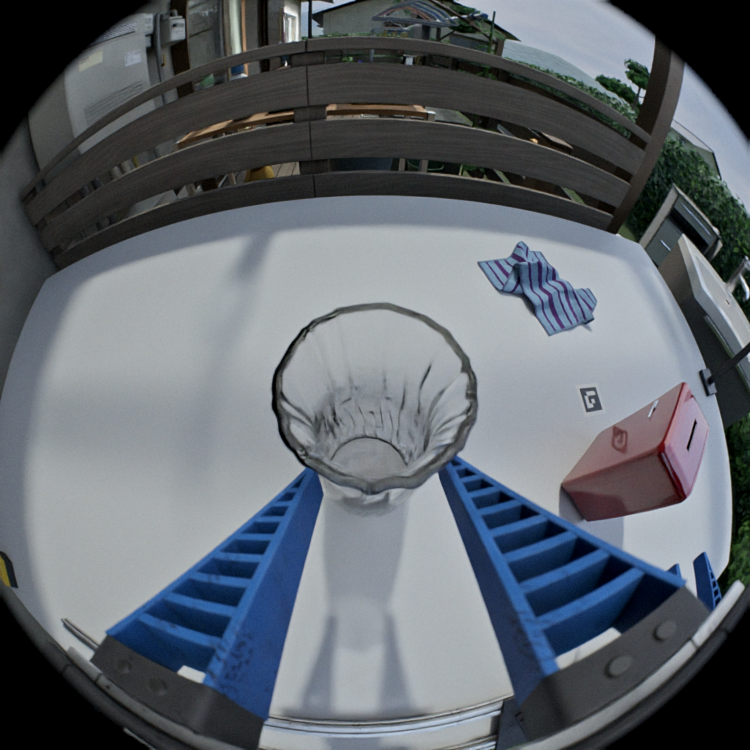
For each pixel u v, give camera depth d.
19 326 0.369
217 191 0.535
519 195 0.605
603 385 0.334
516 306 0.382
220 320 0.351
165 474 0.260
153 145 0.366
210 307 0.360
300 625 0.206
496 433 0.302
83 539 0.199
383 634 0.206
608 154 0.431
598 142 0.410
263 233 0.431
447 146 0.500
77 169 0.295
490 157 0.516
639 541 0.234
